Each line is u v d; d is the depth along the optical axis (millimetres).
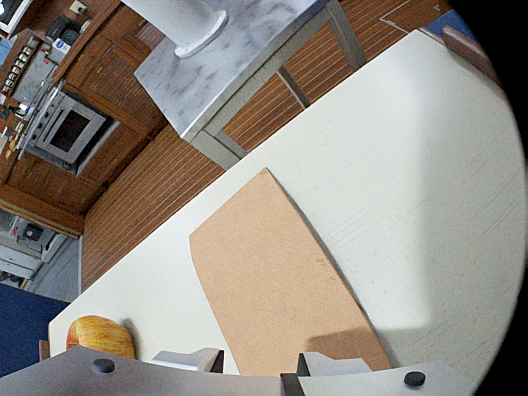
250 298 201
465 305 106
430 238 136
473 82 129
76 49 1302
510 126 102
